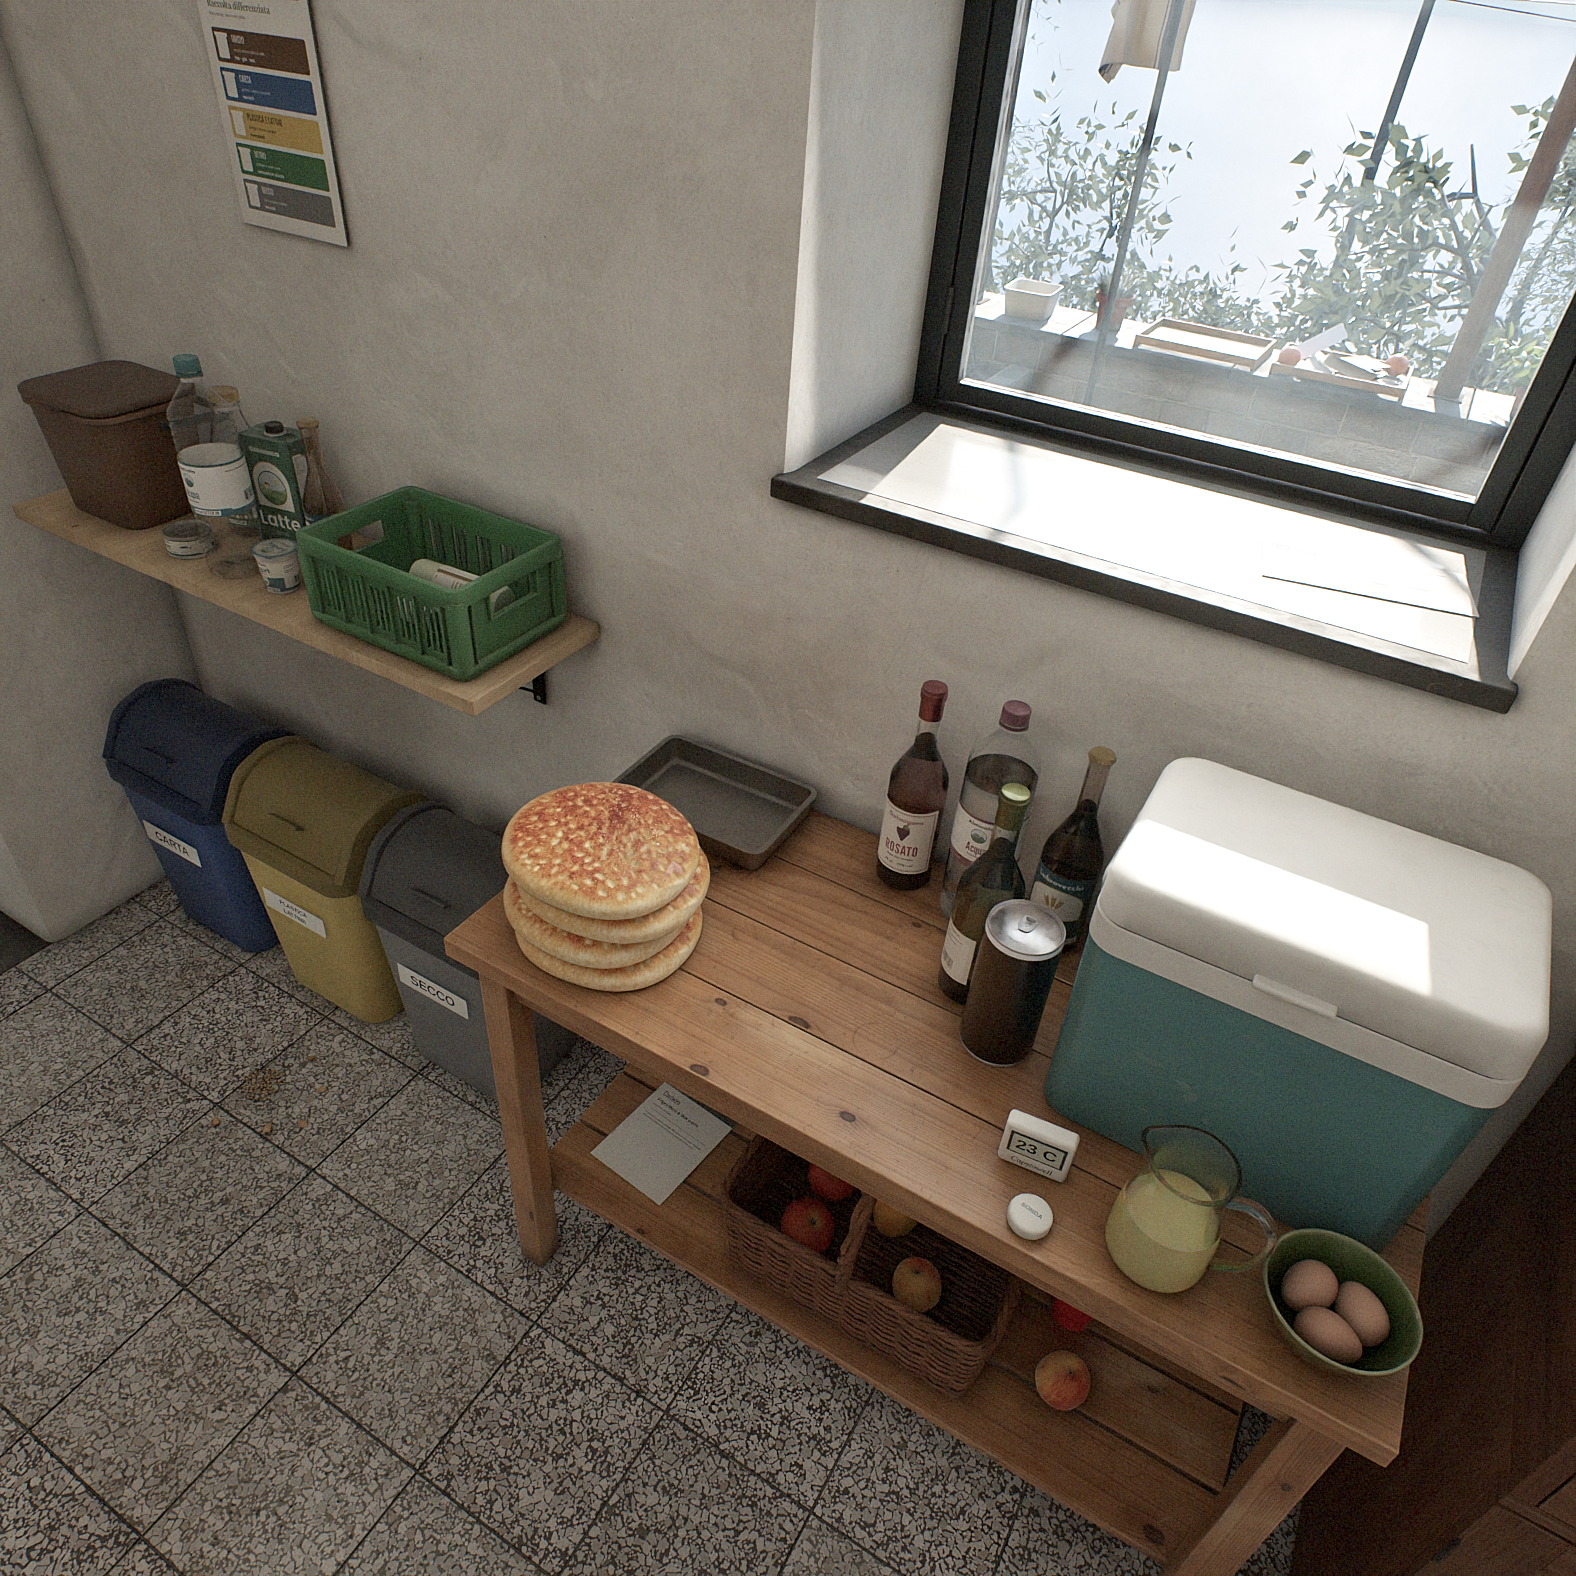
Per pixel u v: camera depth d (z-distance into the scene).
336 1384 1.638
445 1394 1.637
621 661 1.665
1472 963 0.935
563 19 1.200
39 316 1.841
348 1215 1.852
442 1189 1.901
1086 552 1.228
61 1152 1.910
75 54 1.607
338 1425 1.594
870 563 1.351
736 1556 1.496
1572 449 1.229
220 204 1.612
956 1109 1.194
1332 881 1.010
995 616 1.300
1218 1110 1.072
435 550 1.691
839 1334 1.558
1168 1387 1.529
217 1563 1.452
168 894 2.421
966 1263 1.642
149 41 1.521
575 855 1.252
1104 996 1.070
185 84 1.528
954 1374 1.457
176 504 1.815
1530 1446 0.942
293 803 1.941
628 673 1.670
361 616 1.530
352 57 1.364
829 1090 1.203
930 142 1.368
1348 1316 0.984
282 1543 1.475
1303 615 1.139
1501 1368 1.061
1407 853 1.050
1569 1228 1.039
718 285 1.268
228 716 2.100
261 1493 1.520
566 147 1.277
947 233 1.464
